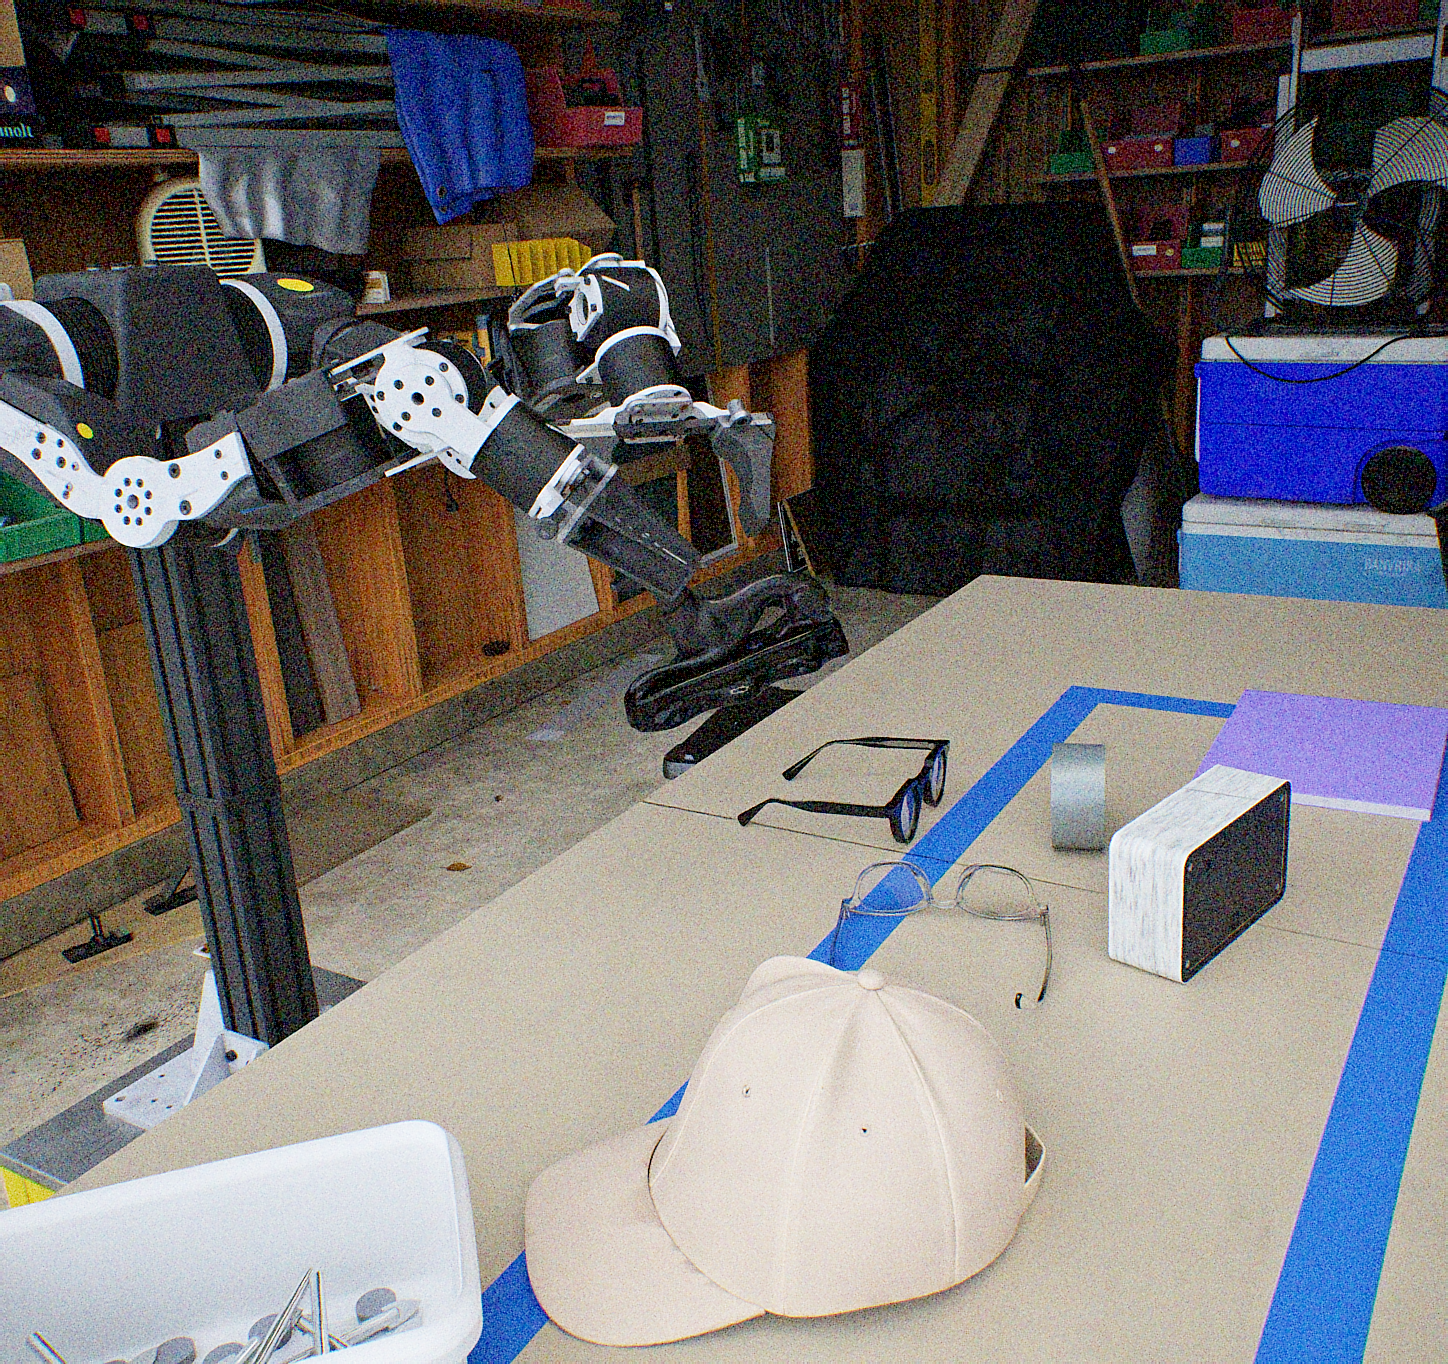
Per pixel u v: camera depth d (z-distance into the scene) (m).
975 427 4.418
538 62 3.726
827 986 0.682
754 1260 0.634
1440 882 0.988
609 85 3.547
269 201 2.661
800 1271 0.626
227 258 2.740
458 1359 0.548
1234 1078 0.792
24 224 2.711
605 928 0.997
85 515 0.964
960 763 1.238
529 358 1.100
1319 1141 0.739
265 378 1.224
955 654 1.527
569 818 3.125
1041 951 0.931
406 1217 0.673
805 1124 0.629
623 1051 0.852
